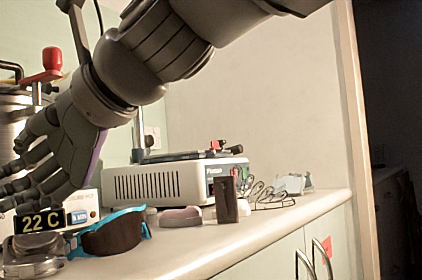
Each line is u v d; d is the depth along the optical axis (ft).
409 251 9.166
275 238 1.890
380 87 9.735
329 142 3.662
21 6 3.062
